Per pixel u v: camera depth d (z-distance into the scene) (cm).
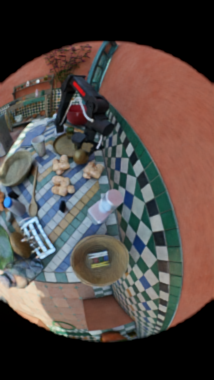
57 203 36.2
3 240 18.4
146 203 28.9
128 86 26.1
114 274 25.4
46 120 61.3
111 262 30.3
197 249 10.8
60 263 26.1
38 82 60.8
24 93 69.8
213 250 6.7
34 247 24.2
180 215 17.2
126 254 28.0
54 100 142.2
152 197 26.0
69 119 56.9
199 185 12.5
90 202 40.6
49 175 40.4
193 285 6.5
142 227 30.7
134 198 35.5
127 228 41.1
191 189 14.5
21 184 33.8
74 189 37.9
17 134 133.8
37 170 38.6
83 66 65.0
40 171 39.7
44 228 30.2
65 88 21.1
